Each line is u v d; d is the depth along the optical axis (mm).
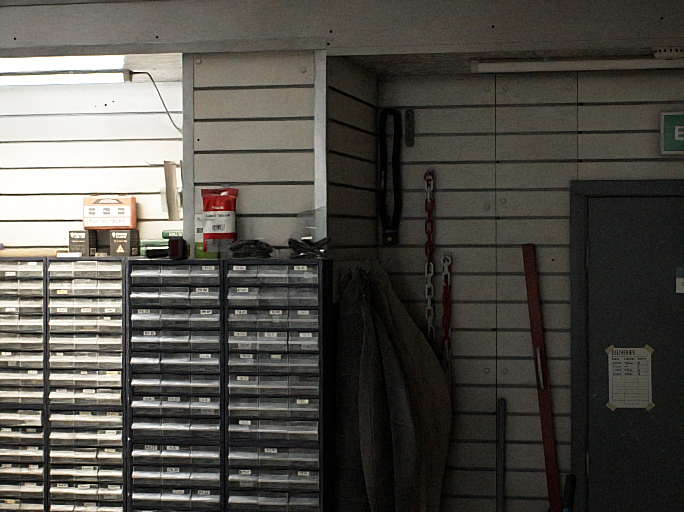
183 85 5001
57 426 5870
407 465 4873
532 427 5656
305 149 4924
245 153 4964
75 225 6005
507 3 4779
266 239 4952
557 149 5628
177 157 5919
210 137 4986
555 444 5640
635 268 5578
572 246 5607
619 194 5576
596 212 5604
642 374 5575
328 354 4841
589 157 5605
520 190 5667
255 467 4811
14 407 5903
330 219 4975
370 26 4867
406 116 5722
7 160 6060
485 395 5690
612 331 5596
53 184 6022
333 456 4909
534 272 5551
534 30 4763
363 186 5501
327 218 4923
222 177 4979
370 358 4883
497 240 5675
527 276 5557
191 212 4999
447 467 5731
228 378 4827
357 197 5397
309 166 4921
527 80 5648
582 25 4734
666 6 4682
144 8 5016
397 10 4849
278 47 4925
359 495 4898
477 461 5698
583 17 4733
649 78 5559
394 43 4852
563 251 5627
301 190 4927
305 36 4909
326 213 4909
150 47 5011
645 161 5566
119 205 5886
